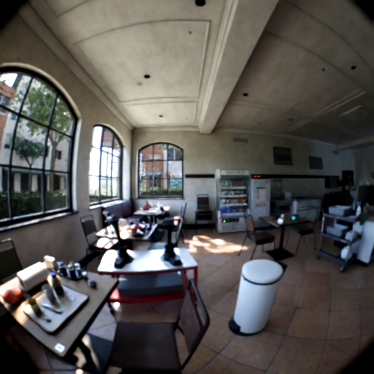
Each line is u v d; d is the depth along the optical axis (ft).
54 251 4.325
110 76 6.456
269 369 1.178
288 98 8.336
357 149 15.447
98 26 2.936
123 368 0.941
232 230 13.232
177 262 4.417
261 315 2.733
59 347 0.502
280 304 3.746
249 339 2.523
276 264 3.357
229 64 5.373
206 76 7.284
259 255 8.297
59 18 1.524
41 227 3.842
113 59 5.189
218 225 13.531
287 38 3.483
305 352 1.201
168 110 11.618
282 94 8.034
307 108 8.961
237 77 6.279
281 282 5.112
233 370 1.484
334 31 1.700
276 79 6.635
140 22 3.354
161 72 6.834
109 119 9.911
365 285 2.048
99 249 6.074
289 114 10.715
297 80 6.151
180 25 3.753
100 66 5.425
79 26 2.504
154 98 9.536
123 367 0.932
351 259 3.815
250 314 2.831
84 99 6.434
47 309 1.072
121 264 3.968
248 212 13.425
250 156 15.781
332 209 5.705
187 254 5.231
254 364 1.525
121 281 4.344
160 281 4.660
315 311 2.630
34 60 2.121
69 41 3.020
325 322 1.885
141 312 3.888
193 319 1.619
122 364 0.991
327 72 4.416
